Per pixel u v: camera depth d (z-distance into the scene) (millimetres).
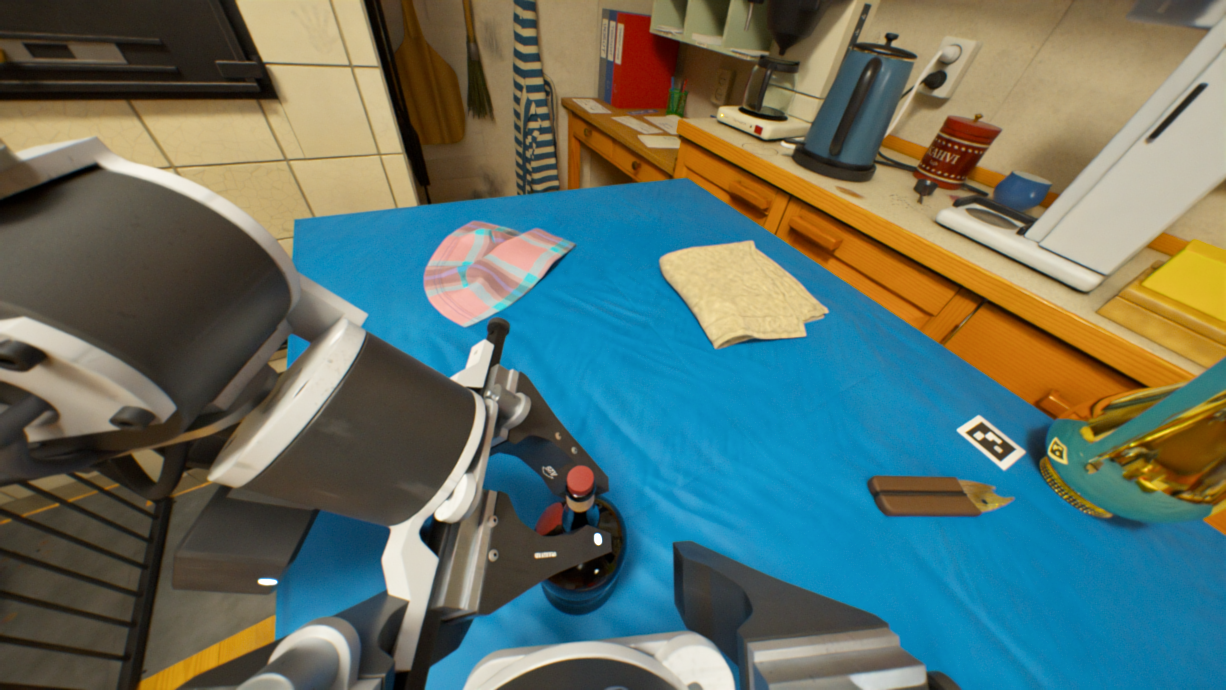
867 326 578
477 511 143
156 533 882
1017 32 806
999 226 612
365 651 89
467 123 1498
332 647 77
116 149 571
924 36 936
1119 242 497
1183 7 451
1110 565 346
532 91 1456
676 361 467
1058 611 311
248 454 94
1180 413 293
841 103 723
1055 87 785
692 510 334
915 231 626
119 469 129
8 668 713
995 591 317
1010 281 535
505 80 1475
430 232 608
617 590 282
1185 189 442
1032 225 598
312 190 736
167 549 886
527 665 63
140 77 529
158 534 882
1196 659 297
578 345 465
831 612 106
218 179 654
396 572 118
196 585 137
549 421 200
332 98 668
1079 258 531
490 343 201
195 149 616
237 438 112
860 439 416
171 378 82
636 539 310
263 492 105
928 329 653
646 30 1454
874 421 438
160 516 908
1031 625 301
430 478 123
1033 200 739
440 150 1506
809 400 449
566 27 1474
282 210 730
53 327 67
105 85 514
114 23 490
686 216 780
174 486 121
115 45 498
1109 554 354
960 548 340
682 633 76
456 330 456
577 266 592
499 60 1423
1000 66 842
